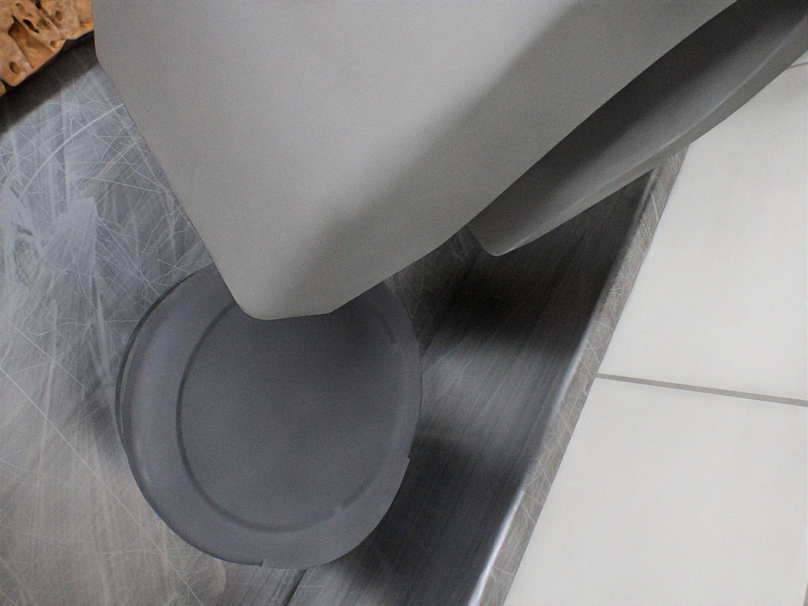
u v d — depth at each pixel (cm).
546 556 22.8
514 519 22.2
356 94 5.4
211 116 7.3
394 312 22.4
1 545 20.1
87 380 21.8
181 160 8.4
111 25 9.0
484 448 25.0
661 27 5.5
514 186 12.1
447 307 33.5
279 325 19.6
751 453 20.3
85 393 21.8
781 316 22.8
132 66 8.8
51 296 21.1
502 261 32.9
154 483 16.9
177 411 17.3
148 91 8.6
